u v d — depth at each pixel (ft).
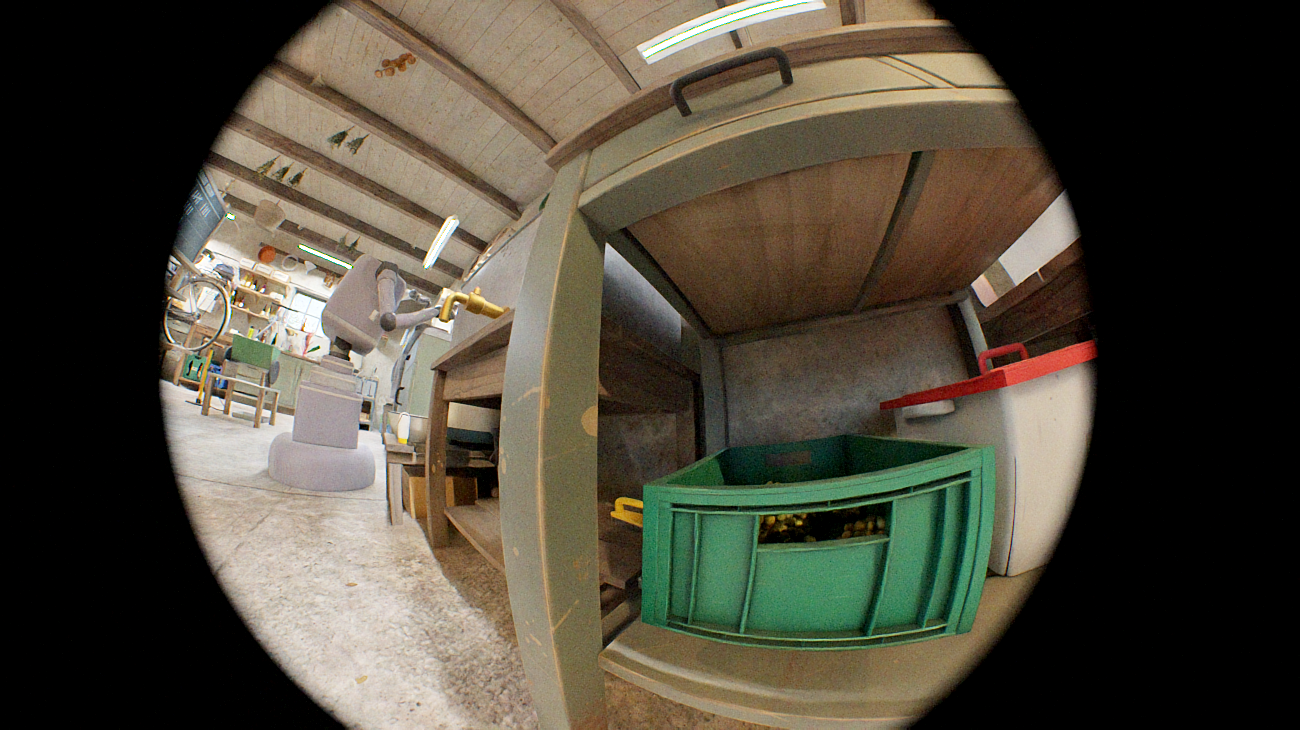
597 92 3.606
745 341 1.849
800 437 1.698
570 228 0.609
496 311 1.276
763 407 1.963
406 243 7.472
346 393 2.040
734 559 0.453
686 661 0.300
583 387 0.565
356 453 1.963
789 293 1.236
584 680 0.268
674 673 0.263
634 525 1.736
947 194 0.288
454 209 6.654
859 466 0.908
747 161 0.449
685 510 0.542
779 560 0.392
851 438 1.072
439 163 4.335
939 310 1.046
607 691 0.403
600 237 0.735
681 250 0.982
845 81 0.209
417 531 1.519
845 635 0.187
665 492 0.584
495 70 2.530
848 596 0.249
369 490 1.925
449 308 1.032
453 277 9.948
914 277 0.803
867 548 0.279
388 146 3.293
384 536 1.167
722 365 2.144
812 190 0.564
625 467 2.575
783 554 0.393
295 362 4.196
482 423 2.798
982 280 0.620
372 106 1.923
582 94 3.627
